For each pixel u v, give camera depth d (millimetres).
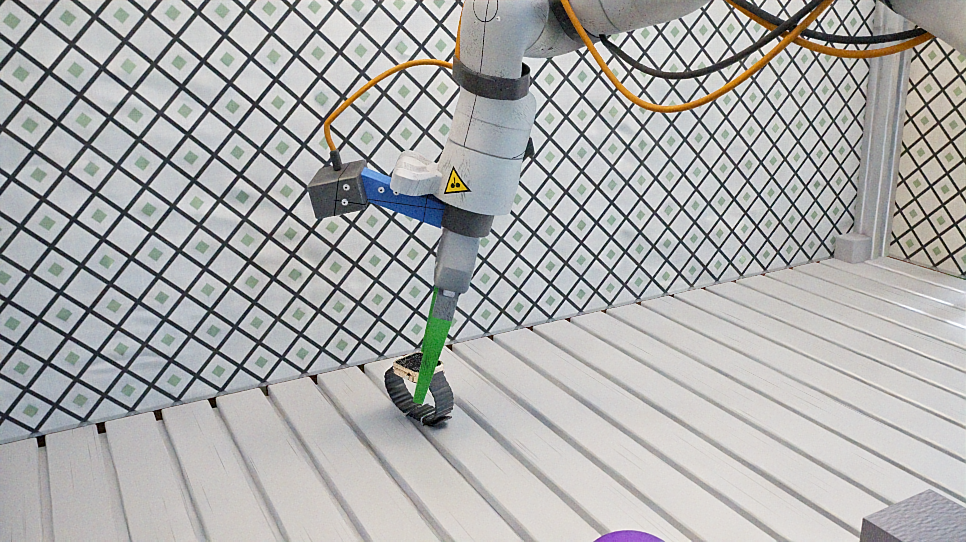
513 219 1040
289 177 901
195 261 878
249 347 929
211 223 876
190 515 735
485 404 892
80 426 867
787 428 825
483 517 702
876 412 849
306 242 927
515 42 702
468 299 1040
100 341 855
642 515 698
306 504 726
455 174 757
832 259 1314
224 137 860
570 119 1040
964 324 1055
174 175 847
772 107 1185
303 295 942
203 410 895
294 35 865
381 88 921
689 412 862
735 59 599
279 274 923
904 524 561
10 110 767
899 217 1294
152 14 800
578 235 1090
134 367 877
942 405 858
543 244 1069
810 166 1248
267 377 947
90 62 786
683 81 1103
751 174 1199
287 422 884
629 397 897
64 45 773
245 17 839
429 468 776
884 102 1239
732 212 1201
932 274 1235
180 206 857
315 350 965
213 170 863
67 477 775
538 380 942
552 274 1087
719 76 1128
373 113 924
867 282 1211
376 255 969
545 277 1083
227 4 828
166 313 878
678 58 1090
